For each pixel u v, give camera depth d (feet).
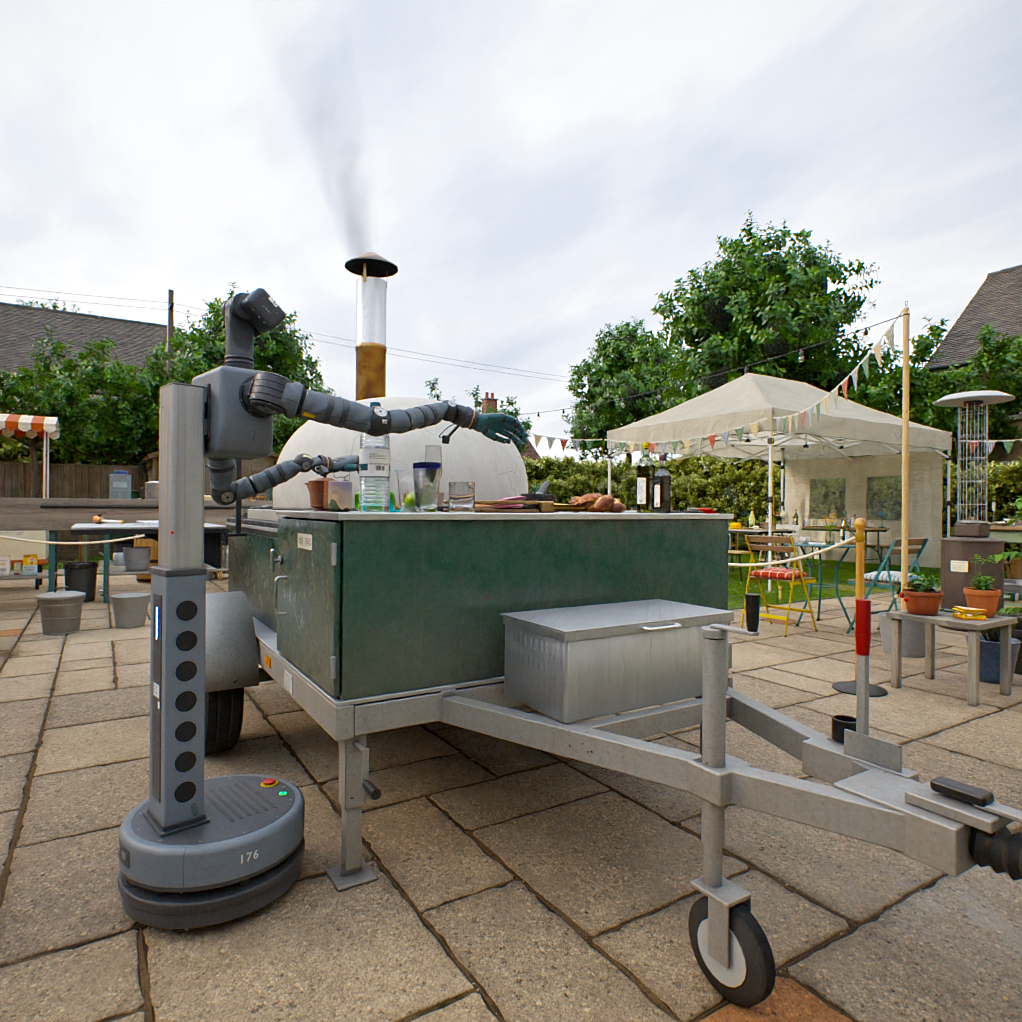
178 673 5.250
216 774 8.111
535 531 6.738
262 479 6.731
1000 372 47.503
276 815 5.516
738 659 14.574
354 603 5.725
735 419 27.896
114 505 22.237
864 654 4.671
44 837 6.543
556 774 8.191
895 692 12.010
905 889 5.756
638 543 7.495
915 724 10.216
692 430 29.916
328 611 5.812
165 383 53.188
